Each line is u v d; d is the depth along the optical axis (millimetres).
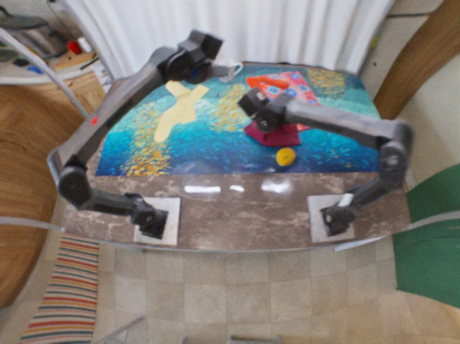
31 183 1247
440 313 1092
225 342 1110
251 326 1165
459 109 1011
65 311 1139
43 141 1356
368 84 1167
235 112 852
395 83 1255
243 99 485
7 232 1102
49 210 1456
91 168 755
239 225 652
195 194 700
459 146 1018
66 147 254
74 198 273
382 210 653
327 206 657
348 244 1147
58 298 1178
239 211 672
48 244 1372
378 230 622
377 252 1336
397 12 701
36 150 1291
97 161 769
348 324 1107
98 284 1254
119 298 1221
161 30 789
